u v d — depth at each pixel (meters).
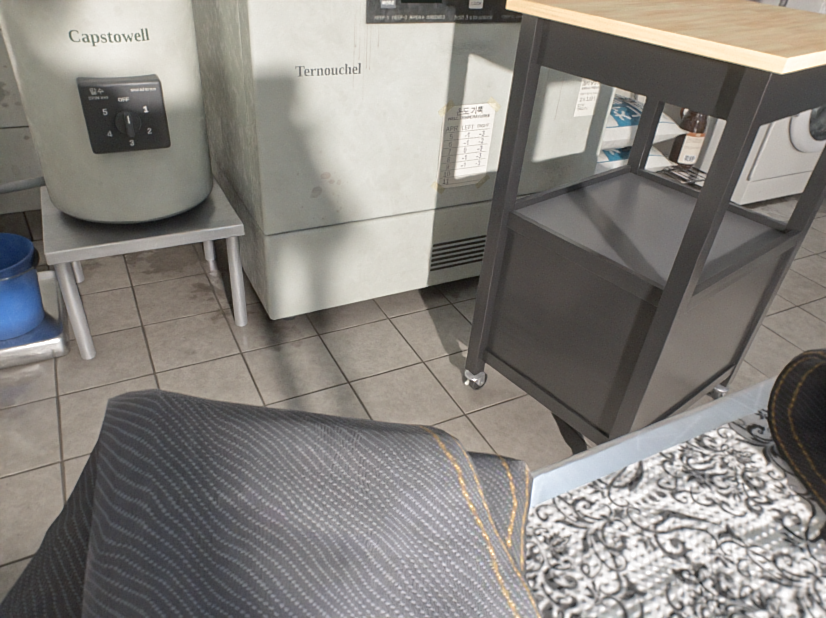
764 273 1.204
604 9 0.940
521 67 1.030
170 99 1.270
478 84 1.452
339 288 1.592
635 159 1.430
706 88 0.828
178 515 0.103
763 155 2.391
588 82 1.602
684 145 2.371
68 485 1.160
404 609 0.109
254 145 1.314
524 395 1.469
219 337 1.565
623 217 1.235
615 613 0.133
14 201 1.807
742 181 2.475
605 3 1.001
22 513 1.104
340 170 1.406
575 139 1.690
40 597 0.116
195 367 1.464
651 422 1.201
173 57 1.242
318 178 1.392
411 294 1.799
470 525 0.123
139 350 1.500
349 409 1.385
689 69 0.837
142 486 0.105
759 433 0.183
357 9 1.227
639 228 1.198
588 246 1.118
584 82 1.596
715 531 0.153
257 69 1.201
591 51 0.941
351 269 1.576
